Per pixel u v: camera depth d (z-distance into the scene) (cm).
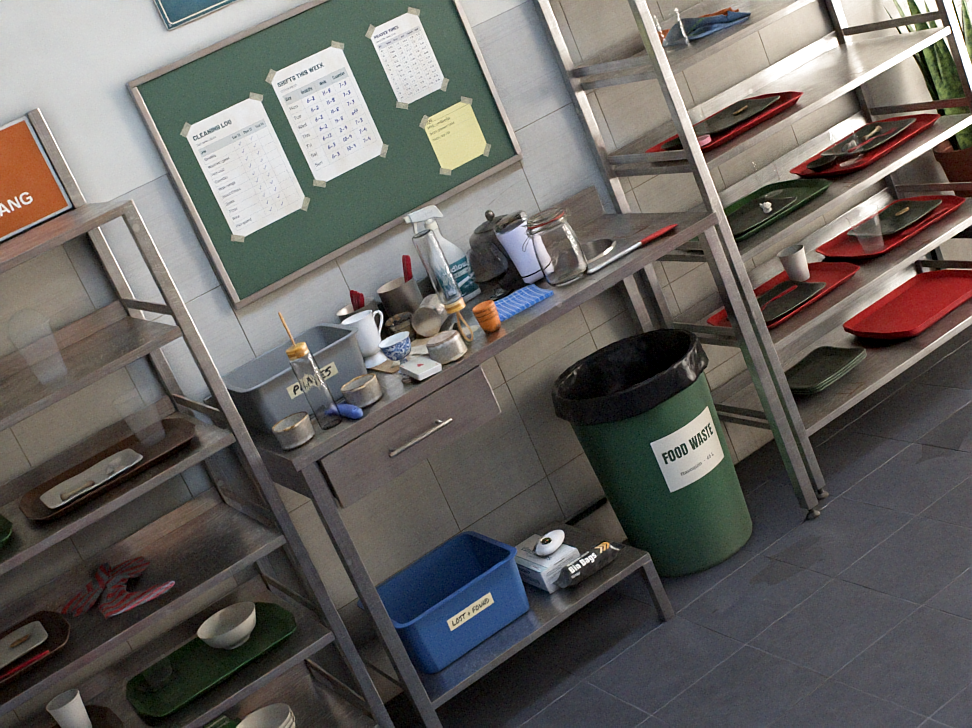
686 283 425.1
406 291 368.5
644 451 372.7
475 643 354.8
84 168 341.6
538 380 404.0
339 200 370.7
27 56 333.7
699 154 367.7
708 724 320.5
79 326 342.3
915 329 416.2
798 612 347.8
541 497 407.3
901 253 409.2
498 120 390.4
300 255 366.8
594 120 402.4
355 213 373.0
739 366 436.5
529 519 406.0
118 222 346.3
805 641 335.2
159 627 358.4
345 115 369.7
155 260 304.7
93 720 336.9
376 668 367.2
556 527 400.9
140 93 345.0
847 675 316.4
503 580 356.3
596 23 404.2
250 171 359.0
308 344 363.3
